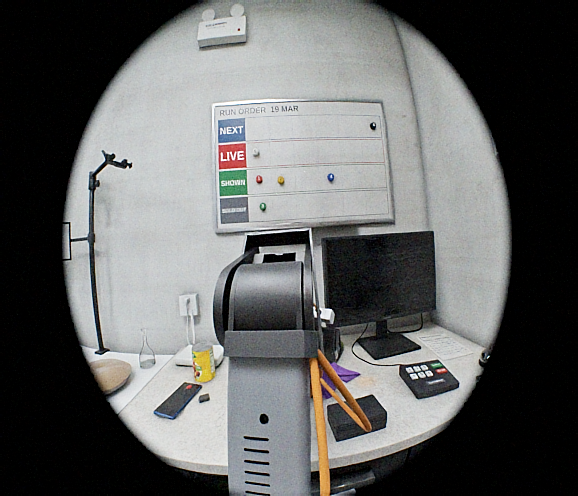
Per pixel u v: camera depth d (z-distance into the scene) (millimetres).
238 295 148
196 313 911
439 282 934
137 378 693
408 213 999
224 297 152
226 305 155
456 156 778
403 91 1010
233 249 958
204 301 948
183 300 909
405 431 396
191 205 952
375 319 799
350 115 981
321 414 114
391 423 430
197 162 956
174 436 419
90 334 915
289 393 125
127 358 836
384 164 984
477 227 700
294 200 962
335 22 1000
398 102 1007
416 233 828
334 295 780
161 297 939
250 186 954
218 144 950
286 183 962
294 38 988
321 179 969
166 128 952
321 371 181
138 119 945
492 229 626
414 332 886
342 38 1000
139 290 934
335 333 514
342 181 974
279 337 133
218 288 153
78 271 917
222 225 946
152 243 941
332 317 502
